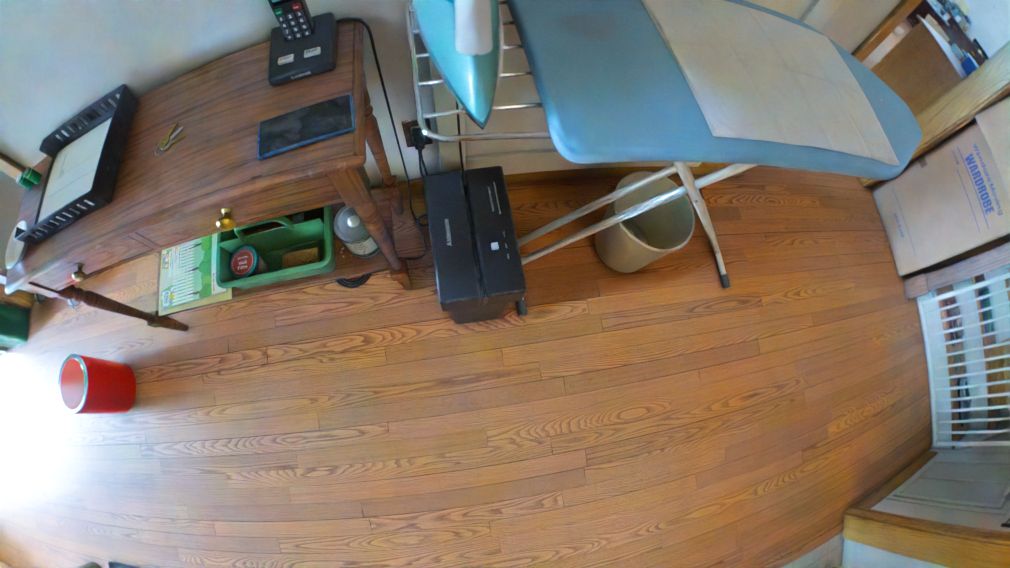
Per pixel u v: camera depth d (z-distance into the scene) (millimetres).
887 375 1221
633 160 394
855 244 1312
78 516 1087
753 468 1169
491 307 1016
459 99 396
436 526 1141
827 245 1304
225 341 1215
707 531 1137
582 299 1248
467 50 334
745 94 398
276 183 498
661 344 1230
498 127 972
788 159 390
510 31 643
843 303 1266
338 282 1242
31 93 354
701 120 389
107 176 464
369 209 679
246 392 1191
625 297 1251
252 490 1144
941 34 1349
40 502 1079
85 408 930
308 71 500
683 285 1260
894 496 1004
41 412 1149
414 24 613
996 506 414
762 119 391
